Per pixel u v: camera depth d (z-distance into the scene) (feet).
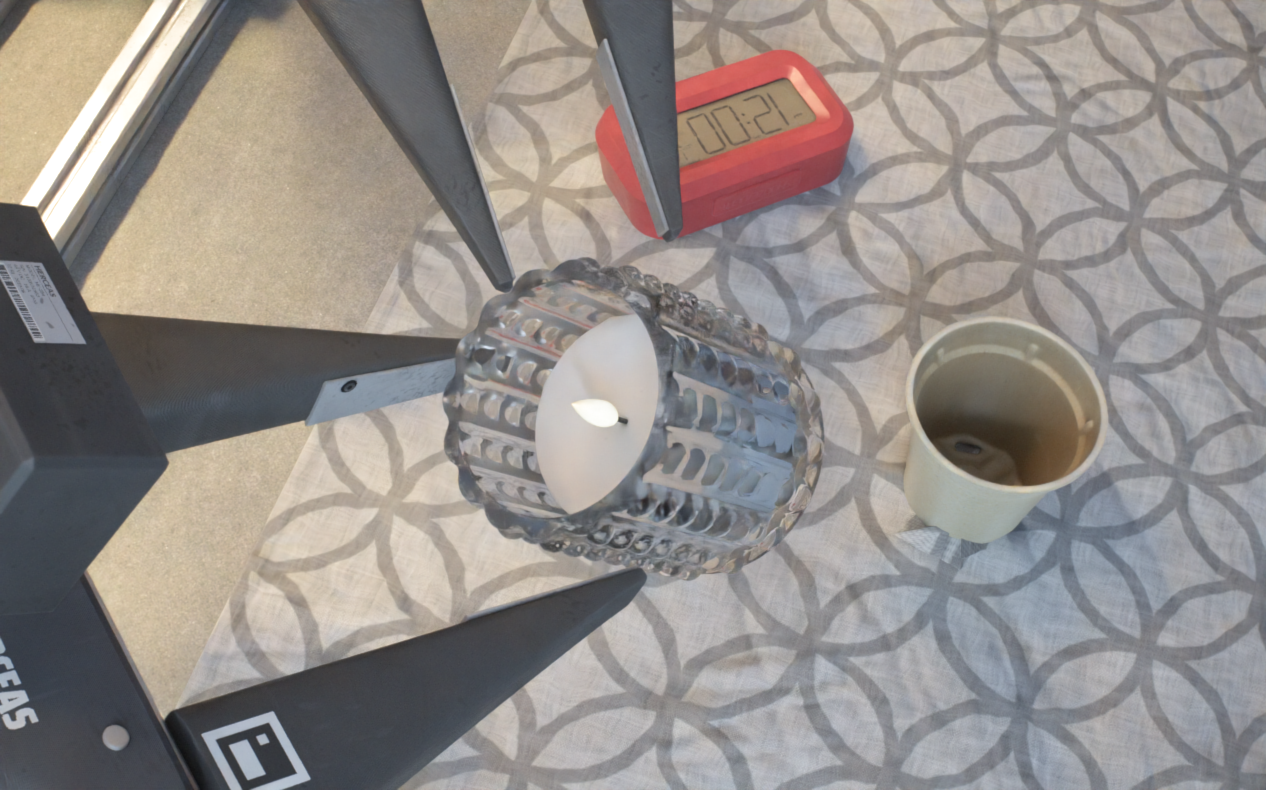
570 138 3.271
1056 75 3.444
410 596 2.778
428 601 2.776
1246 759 2.727
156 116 3.203
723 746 2.686
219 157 3.199
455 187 1.618
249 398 1.504
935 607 2.831
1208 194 3.317
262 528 2.823
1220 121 3.417
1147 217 3.276
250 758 1.267
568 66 3.362
